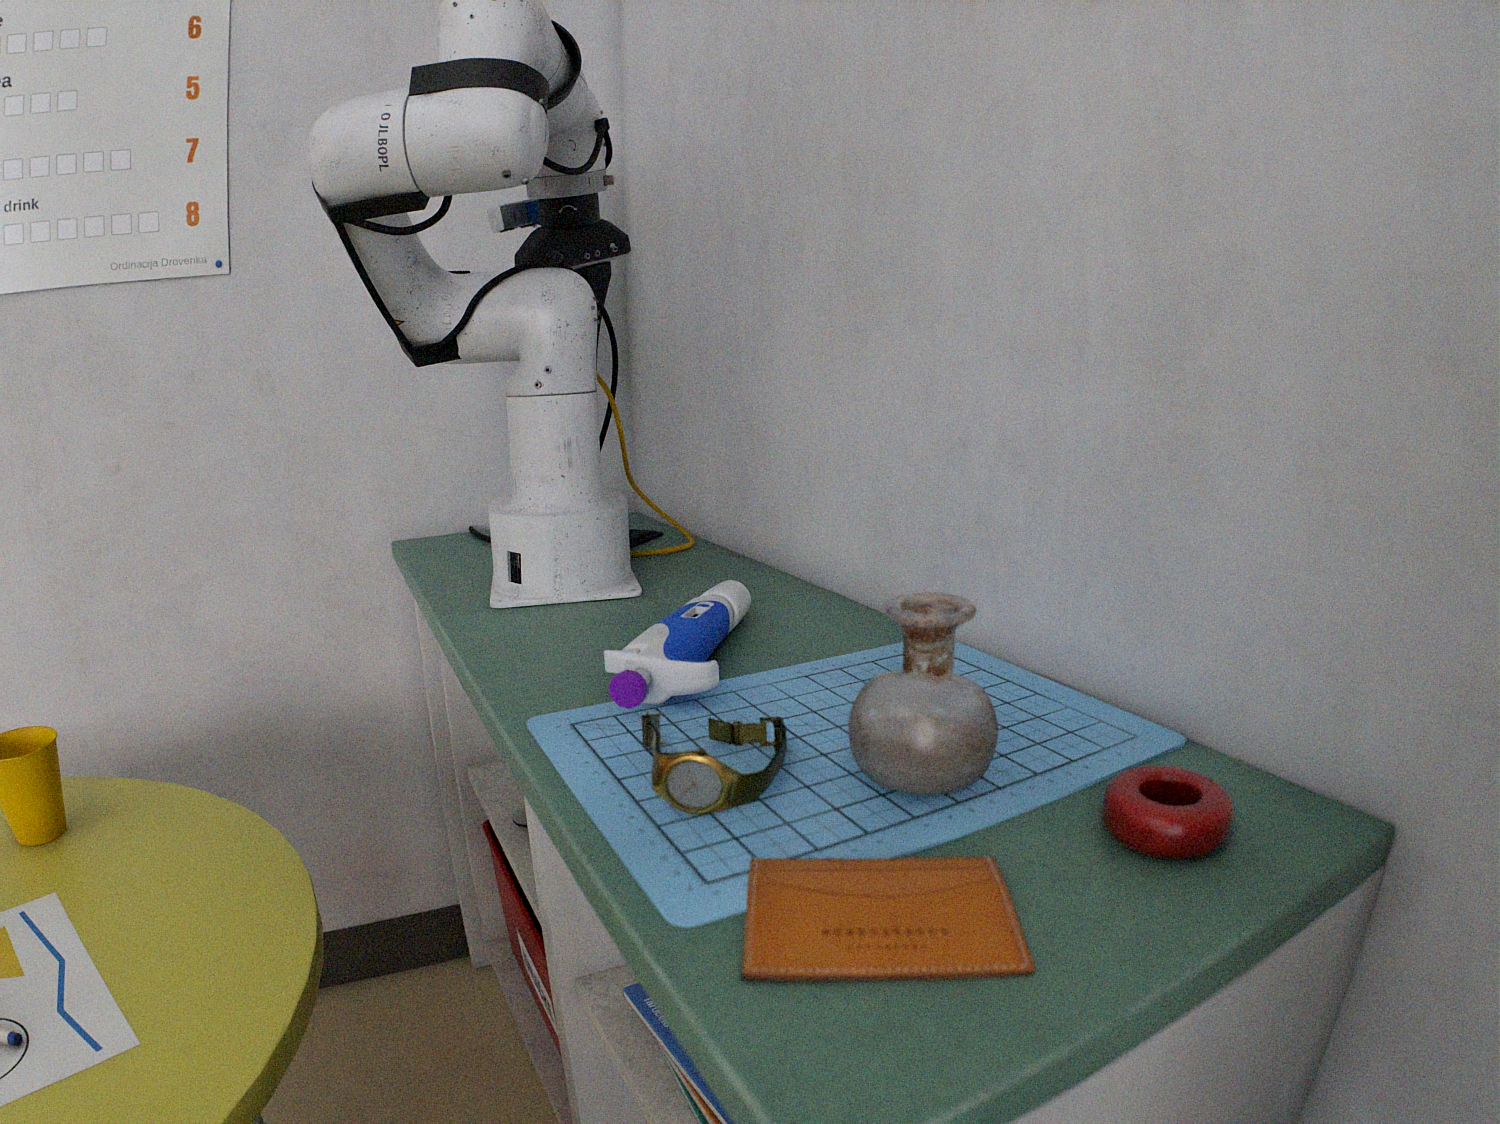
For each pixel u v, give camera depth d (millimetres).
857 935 297
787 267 759
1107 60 424
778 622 678
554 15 994
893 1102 225
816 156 693
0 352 798
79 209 805
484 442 1074
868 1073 237
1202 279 402
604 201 1076
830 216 689
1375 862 330
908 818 380
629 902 329
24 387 818
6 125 744
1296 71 329
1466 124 267
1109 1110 262
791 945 293
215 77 839
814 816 386
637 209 1048
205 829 630
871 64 608
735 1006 270
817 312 727
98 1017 410
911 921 303
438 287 709
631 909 325
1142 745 434
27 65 739
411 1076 950
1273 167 353
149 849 594
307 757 1046
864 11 603
